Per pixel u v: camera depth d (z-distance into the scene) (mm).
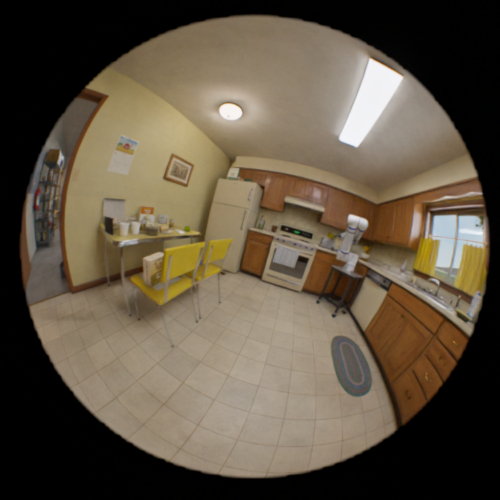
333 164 1772
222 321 1198
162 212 1625
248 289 2012
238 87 661
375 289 1246
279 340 1092
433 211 625
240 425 249
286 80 495
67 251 369
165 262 582
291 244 2161
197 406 322
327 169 2031
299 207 2543
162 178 1400
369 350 864
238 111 1029
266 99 816
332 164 1786
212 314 1257
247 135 1652
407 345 376
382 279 1160
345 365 729
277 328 1270
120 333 536
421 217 832
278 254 2170
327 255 2058
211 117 1220
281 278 2273
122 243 617
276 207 2476
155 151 1090
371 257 2221
